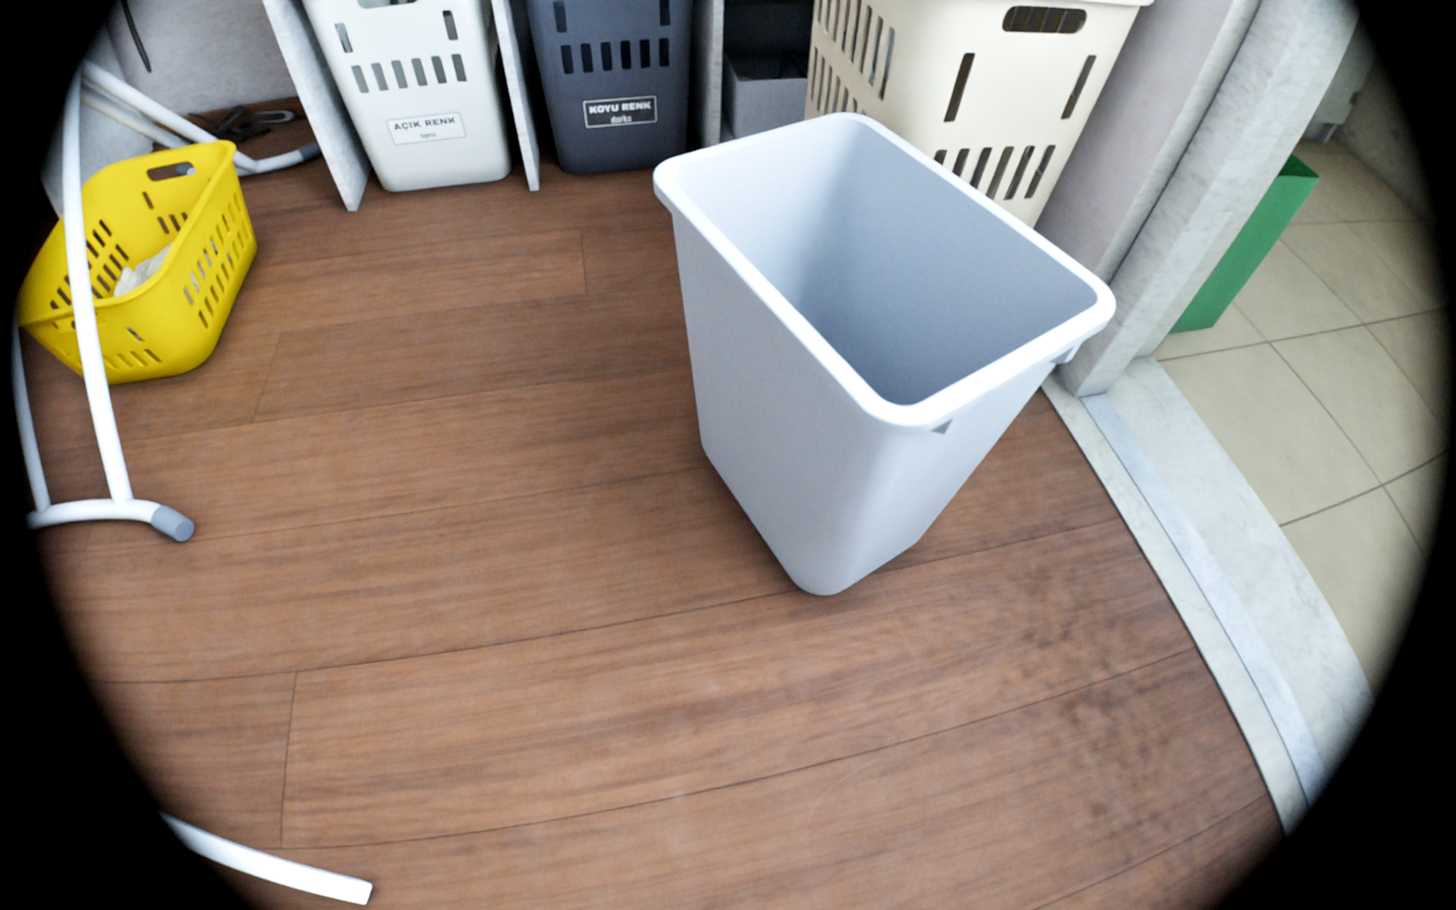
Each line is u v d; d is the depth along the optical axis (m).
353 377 0.950
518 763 0.624
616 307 1.076
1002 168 0.932
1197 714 0.670
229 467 0.832
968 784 0.627
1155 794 0.614
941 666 0.710
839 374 0.432
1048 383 0.999
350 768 0.605
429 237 1.182
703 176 0.623
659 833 0.590
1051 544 0.816
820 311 0.859
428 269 1.121
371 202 1.253
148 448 0.842
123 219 1.046
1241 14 0.577
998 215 0.567
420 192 1.279
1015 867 0.573
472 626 0.716
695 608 0.745
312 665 0.671
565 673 0.688
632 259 1.161
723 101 1.379
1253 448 0.932
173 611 0.691
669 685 0.686
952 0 0.581
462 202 1.259
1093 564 0.798
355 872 0.540
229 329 1.006
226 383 0.930
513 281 1.108
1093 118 0.798
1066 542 0.819
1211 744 0.646
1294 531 0.834
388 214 1.227
